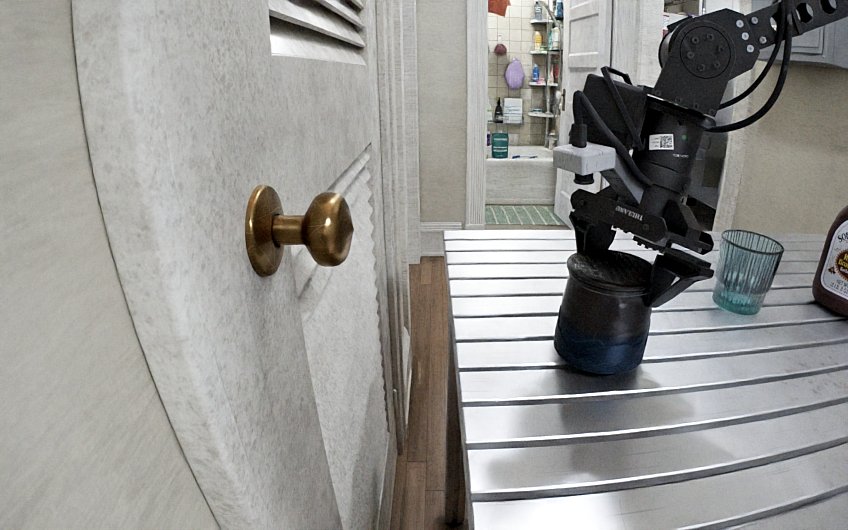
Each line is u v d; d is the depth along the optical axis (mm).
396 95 1267
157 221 138
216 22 209
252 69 264
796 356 400
